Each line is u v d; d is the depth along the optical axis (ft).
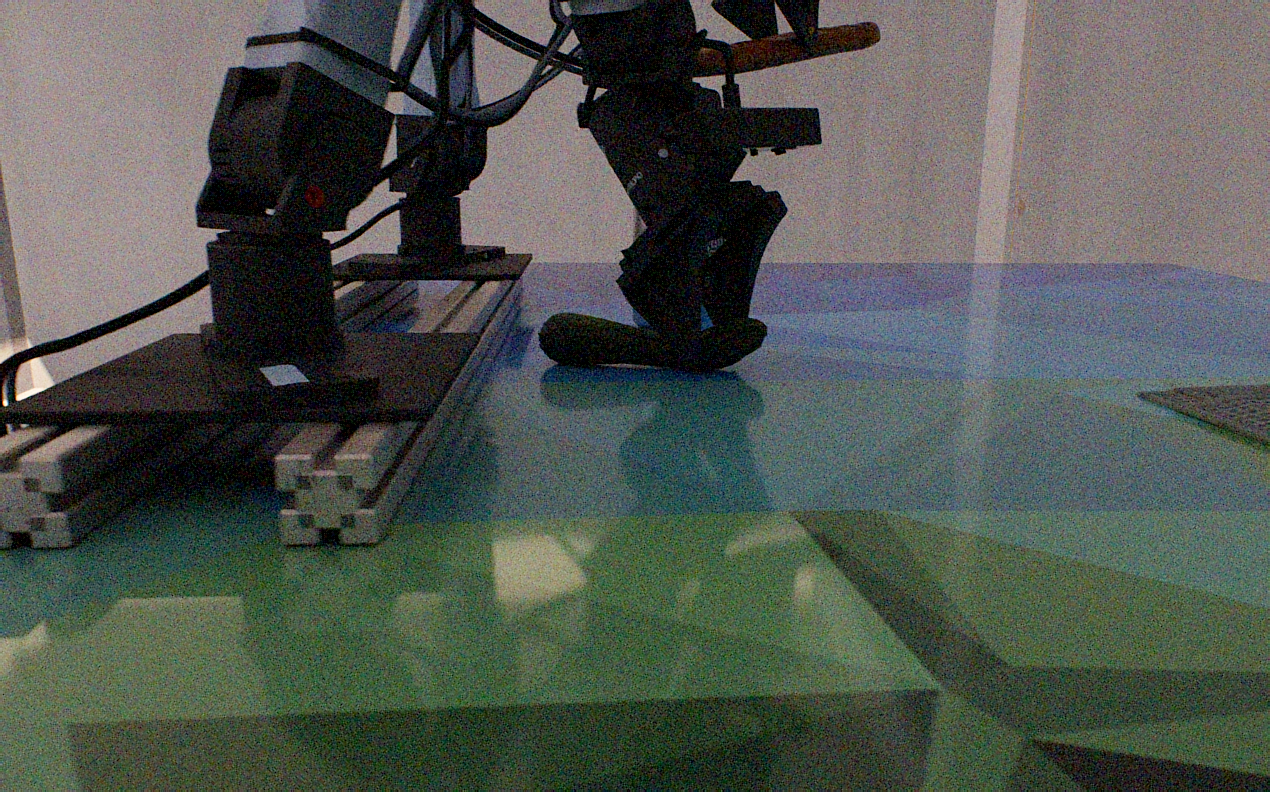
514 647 1.070
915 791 0.832
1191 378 2.373
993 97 8.331
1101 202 6.469
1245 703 0.969
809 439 1.850
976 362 2.539
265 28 1.688
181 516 1.447
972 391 2.230
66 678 1.003
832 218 14.380
